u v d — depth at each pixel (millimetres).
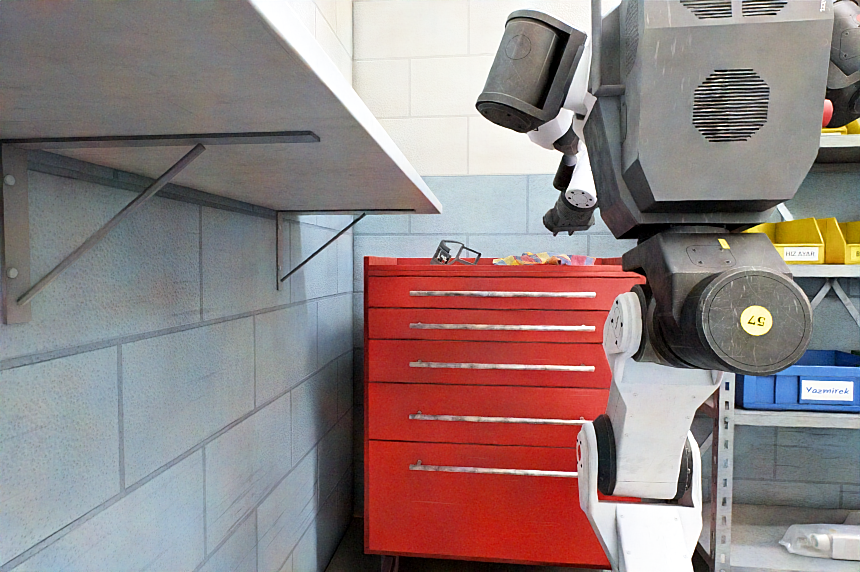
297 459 1335
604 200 784
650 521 896
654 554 858
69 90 367
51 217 576
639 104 621
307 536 1414
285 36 283
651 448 890
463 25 1793
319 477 1513
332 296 1627
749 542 1499
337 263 1679
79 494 619
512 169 1793
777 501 1736
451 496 1354
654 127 618
